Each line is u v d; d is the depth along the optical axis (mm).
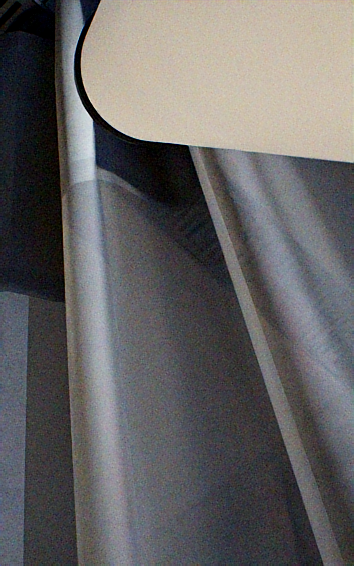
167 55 86
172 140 160
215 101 81
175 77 89
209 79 75
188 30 71
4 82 1039
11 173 844
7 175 842
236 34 58
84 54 204
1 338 630
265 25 51
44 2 1254
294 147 79
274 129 73
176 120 116
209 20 62
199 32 67
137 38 99
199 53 72
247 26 54
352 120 52
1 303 666
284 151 88
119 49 120
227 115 83
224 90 74
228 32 59
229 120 85
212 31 63
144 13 88
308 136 67
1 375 595
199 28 66
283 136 74
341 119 54
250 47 57
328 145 66
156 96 111
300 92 55
